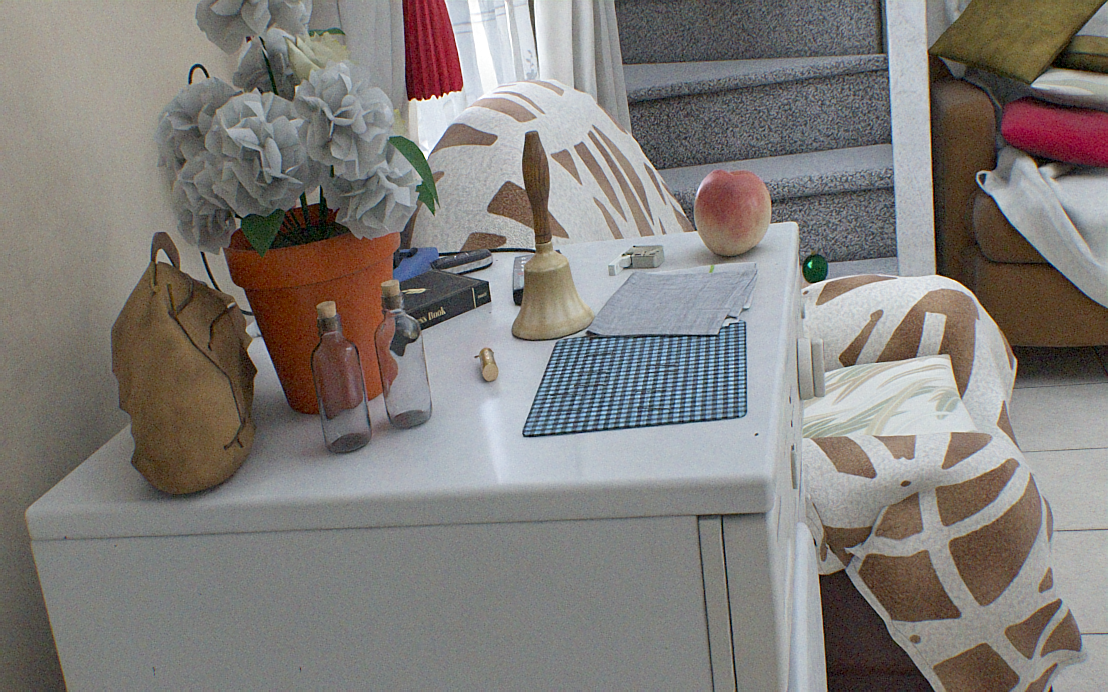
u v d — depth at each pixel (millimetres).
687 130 3218
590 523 863
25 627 1109
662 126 3231
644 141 3253
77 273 1209
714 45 3409
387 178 977
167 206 1373
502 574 891
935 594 1506
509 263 1400
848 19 3102
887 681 1629
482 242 1598
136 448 938
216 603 960
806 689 1054
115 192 1278
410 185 990
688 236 1379
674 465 856
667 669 881
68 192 1202
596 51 2784
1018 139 3024
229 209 1010
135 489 978
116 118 1287
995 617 1504
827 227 2974
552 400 997
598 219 1703
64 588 992
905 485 1489
